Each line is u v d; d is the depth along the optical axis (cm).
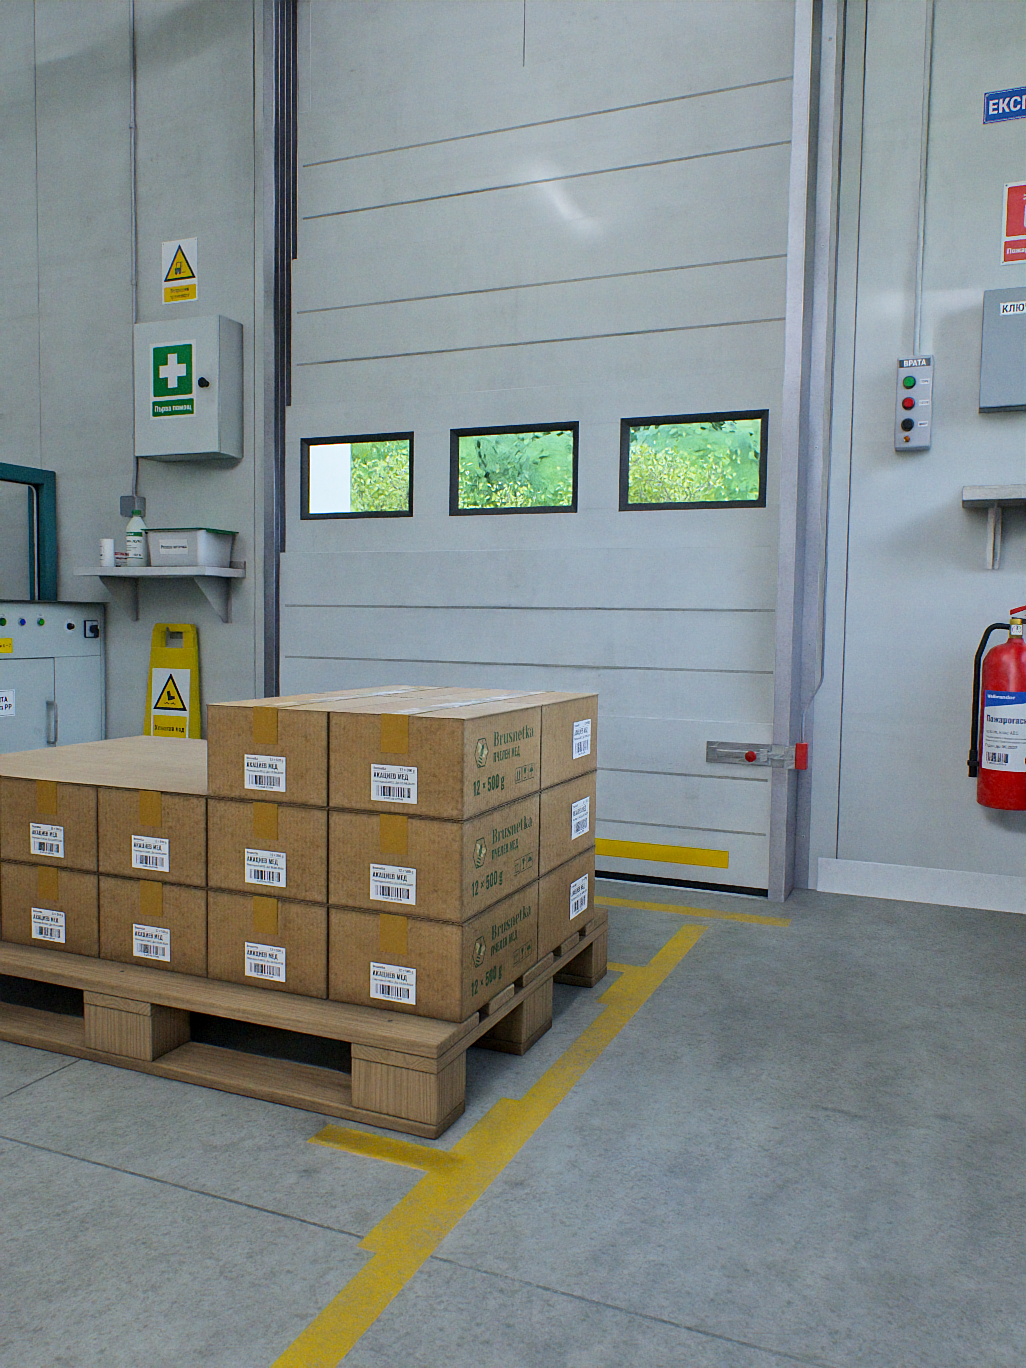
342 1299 117.7
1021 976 229.8
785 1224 133.7
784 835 286.4
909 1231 132.5
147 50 377.2
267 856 172.7
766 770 288.2
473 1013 164.9
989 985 223.7
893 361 286.4
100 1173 143.4
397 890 163.4
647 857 302.7
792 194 276.2
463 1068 161.3
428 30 334.3
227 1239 128.7
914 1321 115.4
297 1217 133.6
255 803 173.1
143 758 220.2
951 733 285.8
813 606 297.7
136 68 379.5
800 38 273.3
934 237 280.7
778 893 287.7
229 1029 193.9
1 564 418.6
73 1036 184.1
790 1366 108.2
